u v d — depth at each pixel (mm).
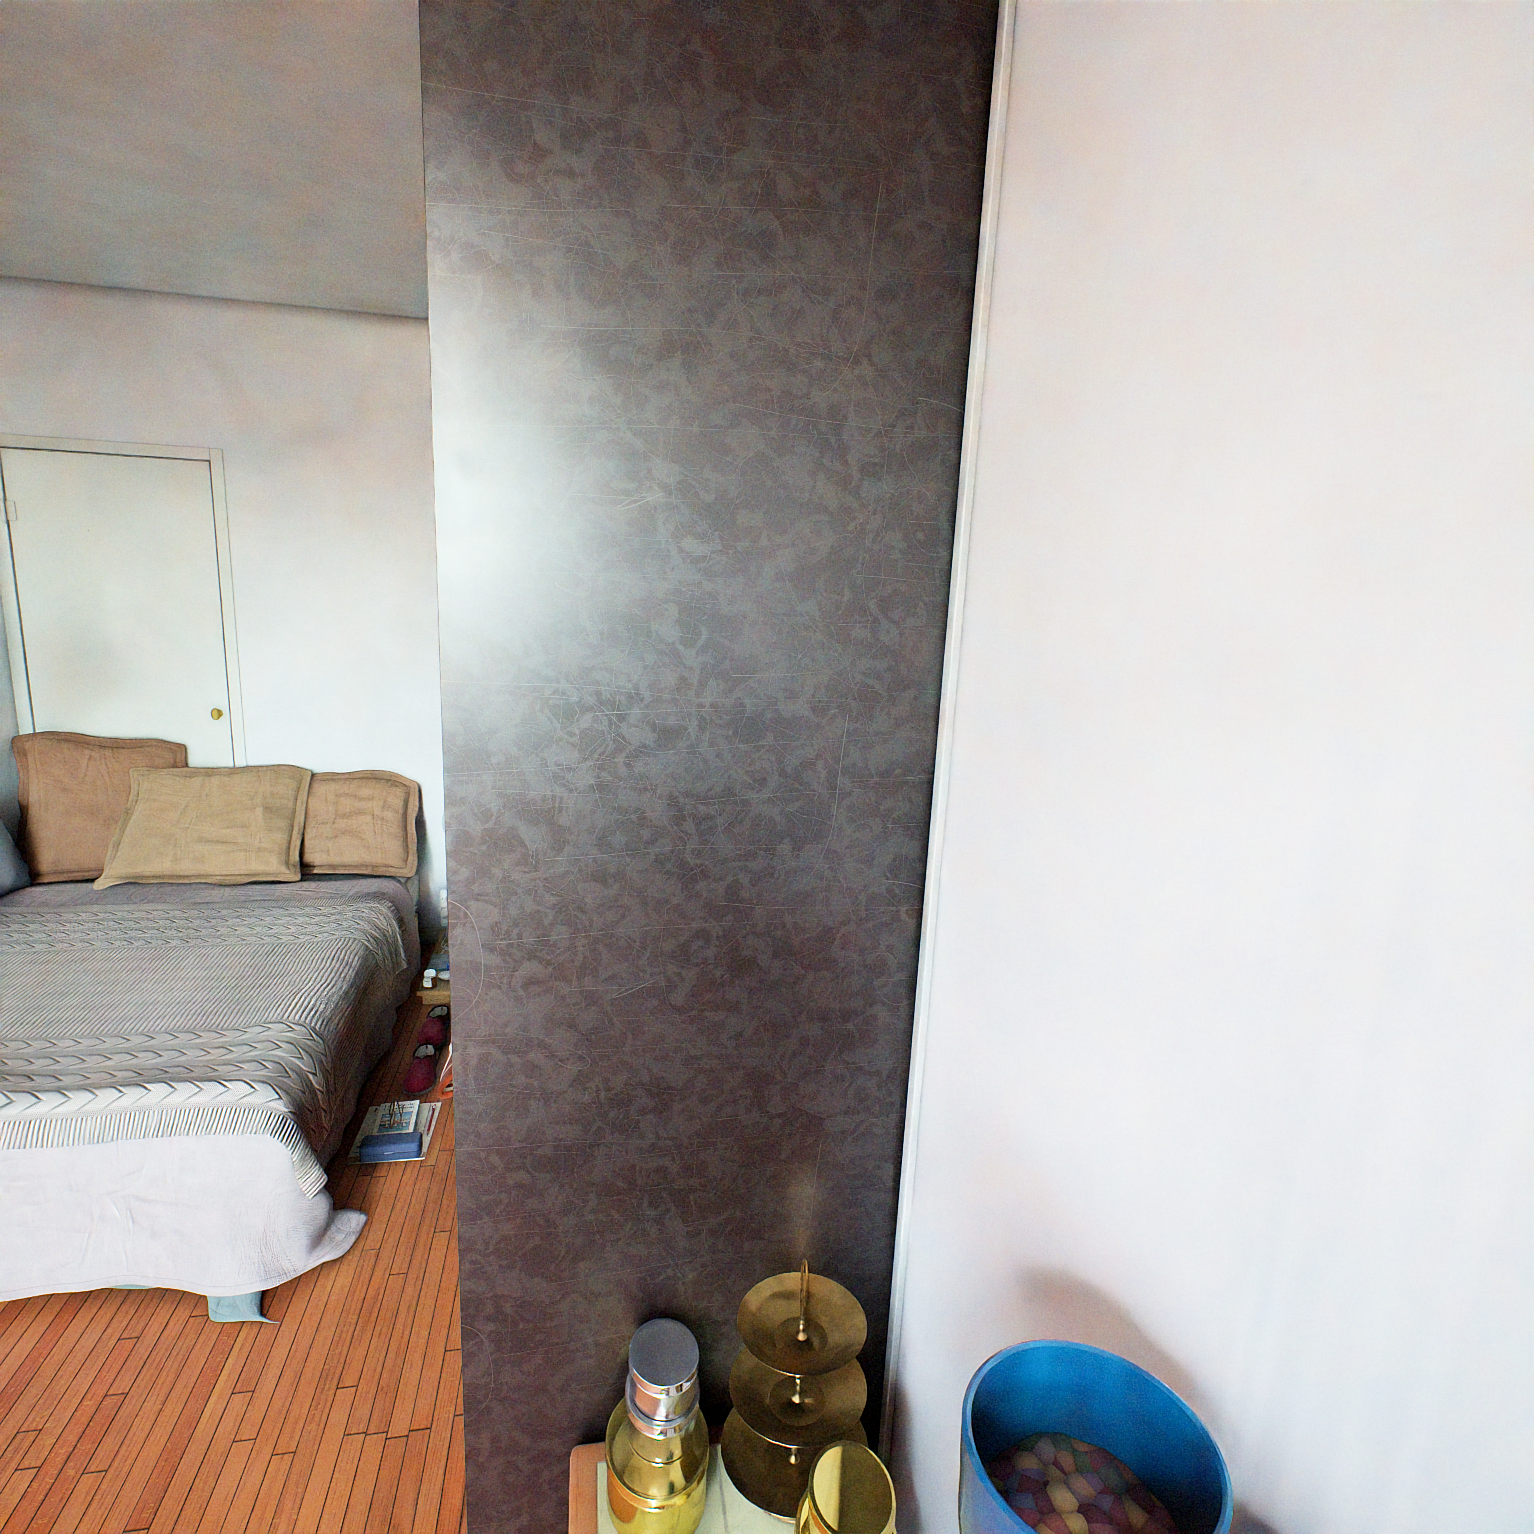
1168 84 678
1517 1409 422
